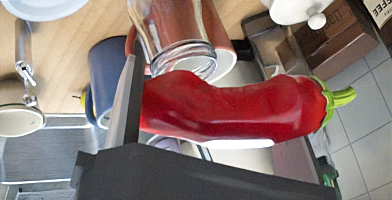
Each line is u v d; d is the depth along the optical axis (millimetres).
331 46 480
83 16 345
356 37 446
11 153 857
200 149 486
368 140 531
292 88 150
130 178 95
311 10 323
